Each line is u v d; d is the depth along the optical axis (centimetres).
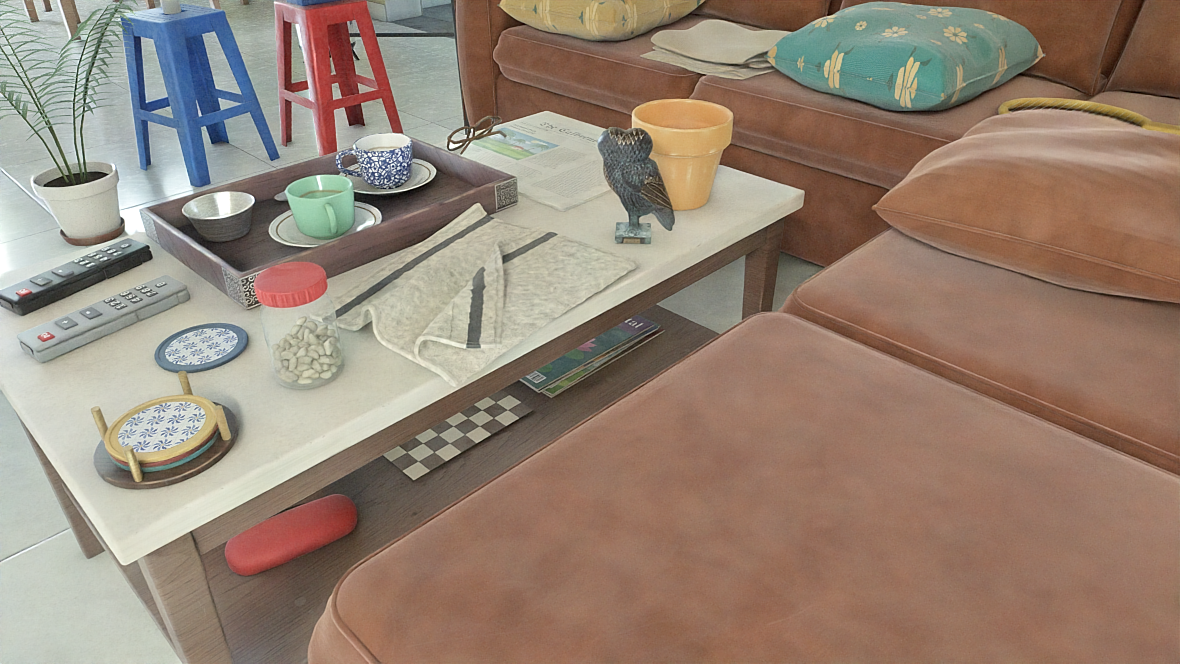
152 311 94.3
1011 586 62.5
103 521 67.2
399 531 105.7
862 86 160.4
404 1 439.1
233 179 247.8
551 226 115.0
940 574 63.5
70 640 109.4
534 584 63.4
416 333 90.6
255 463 73.1
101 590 116.4
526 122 152.3
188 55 255.8
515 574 64.3
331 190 111.4
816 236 182.2
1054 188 96.1
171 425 74.2
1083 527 68.0
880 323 96.9
